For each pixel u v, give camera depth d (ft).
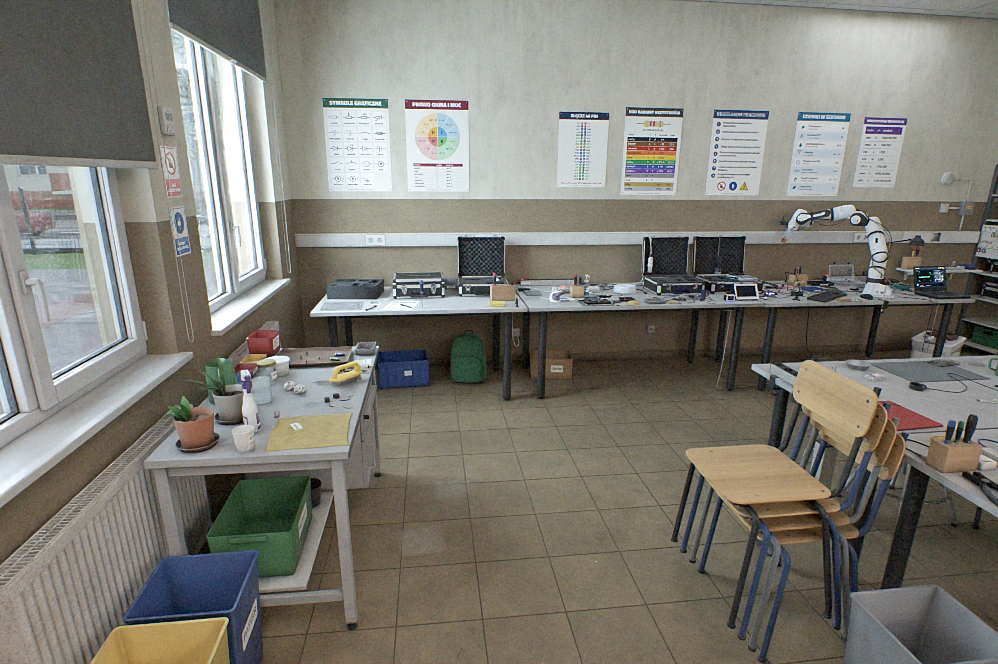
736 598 6.035
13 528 4.620
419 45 13.798
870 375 8.441
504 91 14.344
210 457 5.847
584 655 6.428
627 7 14.121
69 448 5.135
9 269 5.137
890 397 7.747
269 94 12.637
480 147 14.667
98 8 5.948
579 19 14.067
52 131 5.163
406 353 15.298
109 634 5.385
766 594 6.078
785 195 16.057
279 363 8.086
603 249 15.863
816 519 6.187
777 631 6.774
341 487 6.197
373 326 15.694
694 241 15.389
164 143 7.515
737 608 6.054
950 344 15.775
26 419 5.362
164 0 7.590
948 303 14.449
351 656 6.390
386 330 15.772
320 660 6.332
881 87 15.492
